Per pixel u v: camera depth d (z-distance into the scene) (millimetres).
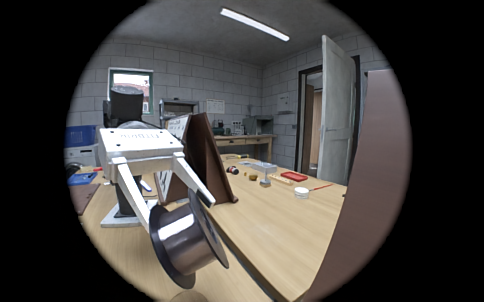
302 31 2060
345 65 1758
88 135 1679
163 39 2265
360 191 85
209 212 467
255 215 451
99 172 819
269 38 2322
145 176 788
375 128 86
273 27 2017
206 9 1640
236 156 1359
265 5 1569
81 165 1572
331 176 1832
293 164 3059
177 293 208
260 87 3637
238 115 3411
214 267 268
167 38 2247
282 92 3151
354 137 2057
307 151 3349
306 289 215
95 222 363
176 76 2618
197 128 525
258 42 2462
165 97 2572
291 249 312
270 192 613
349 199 89
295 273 251
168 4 1469
